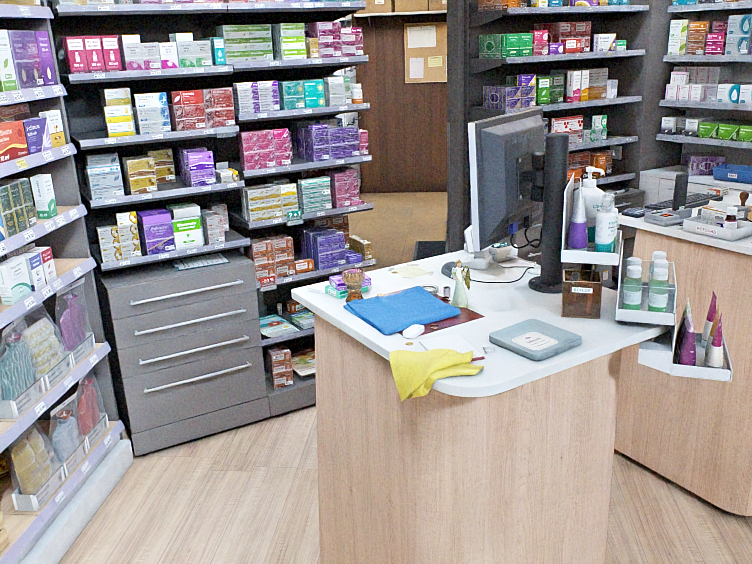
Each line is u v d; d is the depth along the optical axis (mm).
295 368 3497
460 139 3997
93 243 3144
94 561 2484
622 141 4145
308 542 2537
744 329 2355
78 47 2599
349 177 3346
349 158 3265
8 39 2273
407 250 5931
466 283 1854
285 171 3107
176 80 3134
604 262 1656
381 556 1921
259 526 2631
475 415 1597
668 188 4094
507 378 1469
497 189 1860
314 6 2976
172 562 2465
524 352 1554
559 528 1878
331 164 3208
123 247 2869
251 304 3148
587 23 3866
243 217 3185
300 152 3306
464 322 1757
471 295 1940
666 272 1642
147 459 3084
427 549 1719
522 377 1484
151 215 2899
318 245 3303
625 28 4145
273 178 3319
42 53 2461
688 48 3922
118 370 3018
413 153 7969
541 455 1759
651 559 2393
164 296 2904
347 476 2008
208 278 3017
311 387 3420
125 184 3085
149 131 2800
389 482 1791
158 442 3104
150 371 3000
